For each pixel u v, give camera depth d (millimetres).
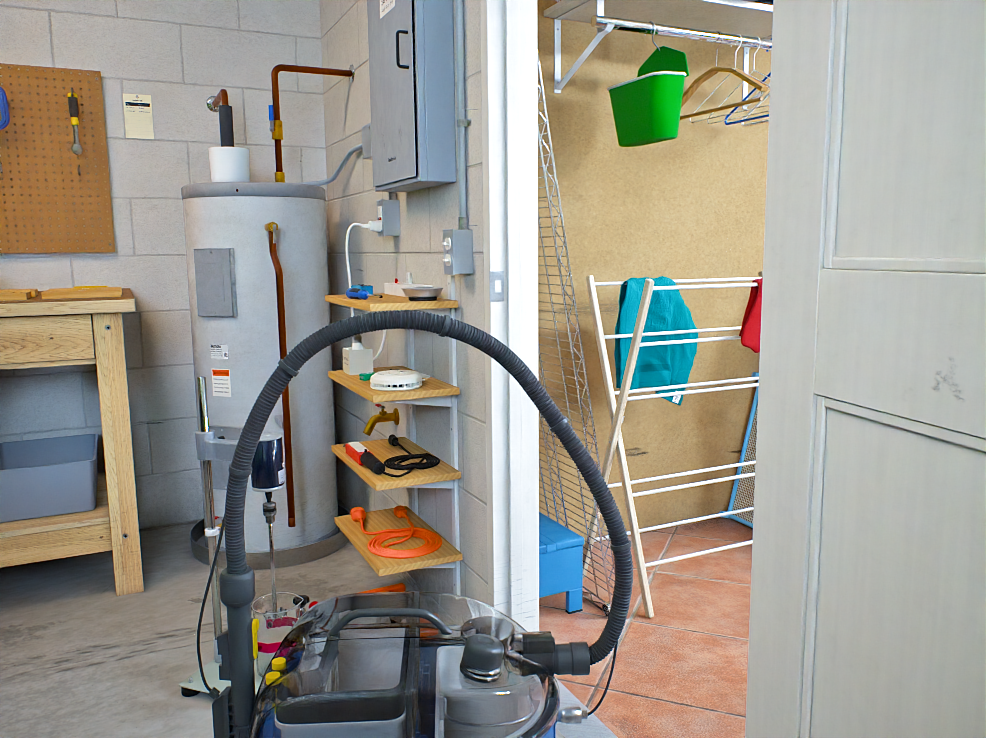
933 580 751
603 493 1346
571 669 1356
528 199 1830
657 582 2437
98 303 2221
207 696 1838
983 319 671
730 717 1734
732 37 2386
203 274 2482
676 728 1697
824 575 903
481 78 1777
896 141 768
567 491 2691
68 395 2794
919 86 737
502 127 1779
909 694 787
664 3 2305
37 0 2606
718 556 2636
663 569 2534
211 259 2466
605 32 2225
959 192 701
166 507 2986
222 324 2501
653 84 2178
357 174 2708
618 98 2324
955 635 729
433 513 2271
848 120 829
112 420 2309
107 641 2103
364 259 2707
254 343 2505
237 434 2529
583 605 2285
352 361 2207
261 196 2450
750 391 2997
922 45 732
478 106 1802
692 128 2725
